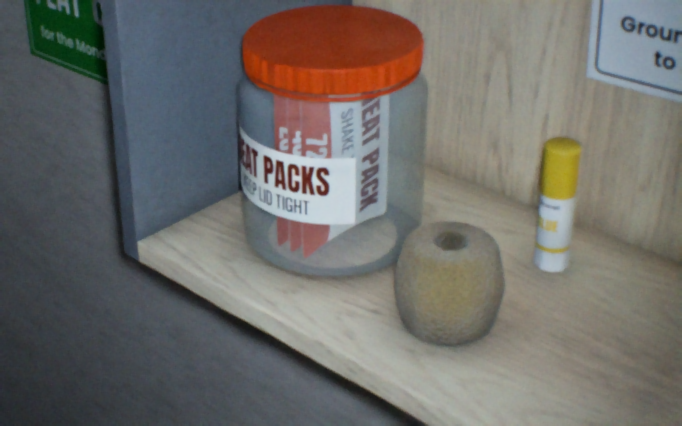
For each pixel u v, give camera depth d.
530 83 0.909
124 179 0.908
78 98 1.410
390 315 0.825
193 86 0.915
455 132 0.981
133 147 0.892
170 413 1.513
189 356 1.432
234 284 0.868
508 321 0.813
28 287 1.680
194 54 0.905
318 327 0.817
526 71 0.908
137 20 0.855
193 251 0.910
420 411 0.752
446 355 0.783
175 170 0.931
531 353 0.781
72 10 1.349
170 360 1.467
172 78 0.897
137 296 1.471
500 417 0.727
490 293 0.772
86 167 1.452
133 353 1.528
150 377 1.518
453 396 0.746
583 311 0.820
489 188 0.976
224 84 0.938
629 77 0.844
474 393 0.748
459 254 0.770
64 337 1.653
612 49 0.846
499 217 0.935
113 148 1.393
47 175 1.529
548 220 0.846
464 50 0.945
